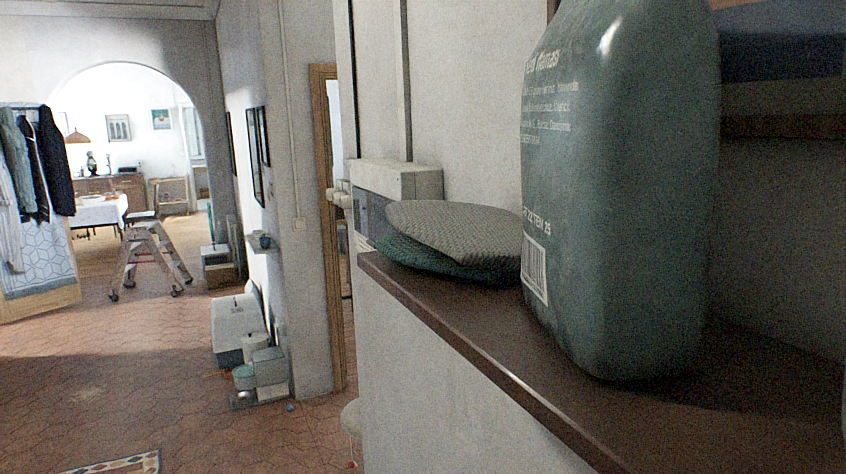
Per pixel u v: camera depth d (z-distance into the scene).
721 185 0.505
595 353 0.395
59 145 5.112
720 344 0.465
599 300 0.384
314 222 3.434
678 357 0.393
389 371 1.558
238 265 6.285
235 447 3.111
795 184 0.442
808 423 0.348
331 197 1.613
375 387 1.720
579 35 0.391
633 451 0.326
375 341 1.657
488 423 1.011
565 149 0.410
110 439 3.238
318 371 3.635
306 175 3.358
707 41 0.345
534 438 0.866
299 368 3.578
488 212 0.787
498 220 0.756
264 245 3.449
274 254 3.766
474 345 0.482
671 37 0.341
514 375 0.424
